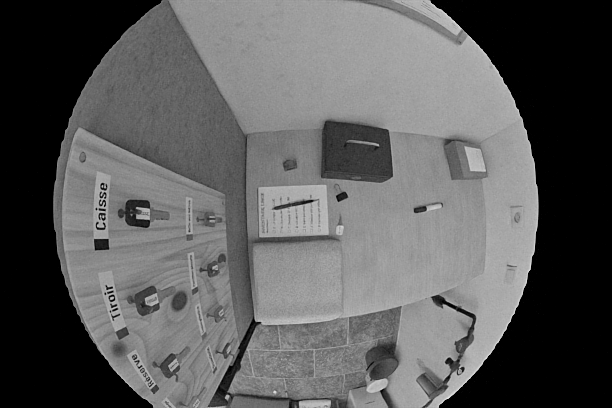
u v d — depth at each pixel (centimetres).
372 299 50.6
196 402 9.5
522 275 19.4
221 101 34.3
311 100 41.2
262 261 47.5
